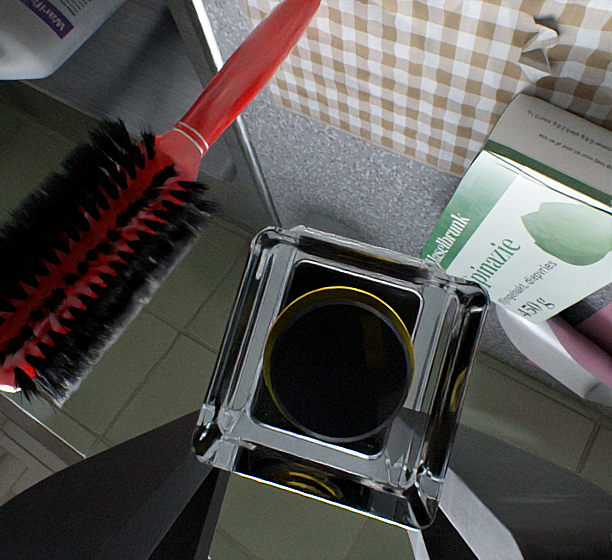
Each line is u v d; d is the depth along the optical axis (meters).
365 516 0.547
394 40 0.296
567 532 0.068
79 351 0.231
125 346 0.667
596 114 0.264
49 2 0.608
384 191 0.430
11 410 0.658
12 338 0.223
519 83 0.273
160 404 0.628
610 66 0.241
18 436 0.743
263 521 0.557
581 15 0.230
